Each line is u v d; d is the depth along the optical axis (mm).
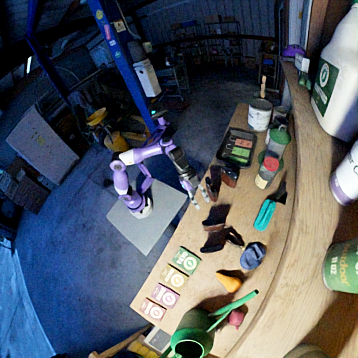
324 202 135
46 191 2535
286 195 604
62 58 5102
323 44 294
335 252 82
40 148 1976
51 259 1638
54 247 1764
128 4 2699
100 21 783
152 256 1417
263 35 2692
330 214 123
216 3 2348
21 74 3123
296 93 290
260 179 622
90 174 2497
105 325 978
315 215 133
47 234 1966
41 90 5030
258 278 451
